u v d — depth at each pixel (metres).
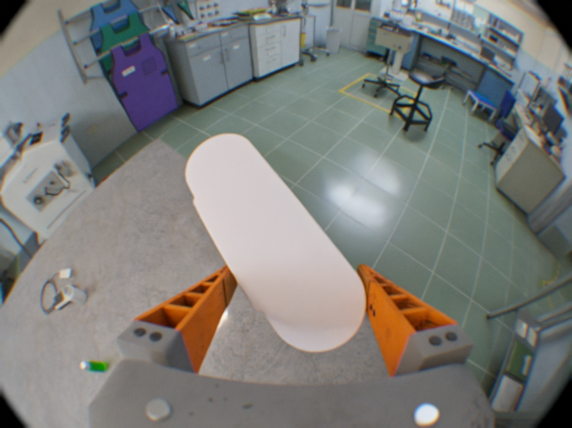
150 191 0.768
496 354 0.866
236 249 0.124
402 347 0.062
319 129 2.102
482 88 2.416
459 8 1.926
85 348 0.436
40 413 0.216
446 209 1.556
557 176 0.962
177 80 2.224
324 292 0.110
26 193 0.842
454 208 1.559
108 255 0.620
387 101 2.498
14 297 0.468
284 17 2.223
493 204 1.576
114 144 2.077
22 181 0.782
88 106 1.560
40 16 0.489
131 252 0.628
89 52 1.215
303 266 0.116
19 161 0.779
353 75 2.948
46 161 0.901
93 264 0.598
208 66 2.046
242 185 0.138
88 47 1.170
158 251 0.631
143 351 0.054
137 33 1.346
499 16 1.418
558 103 0.944
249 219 0.130
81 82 1.342
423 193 1.649
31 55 0.683
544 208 1.176
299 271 0.115
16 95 0.763
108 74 1.392
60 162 1.001
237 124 2.182
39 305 0.481
